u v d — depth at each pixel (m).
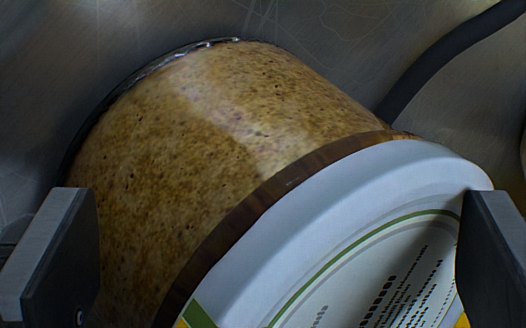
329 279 0.122
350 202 0.114
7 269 0.107
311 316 0.125
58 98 0.147
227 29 0.165
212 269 0.115
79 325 0.125
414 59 0.218
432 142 0.135
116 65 0.151
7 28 0.135
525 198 0.337
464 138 0.266
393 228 0.126
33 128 0.147
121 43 0.149
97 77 0.150
